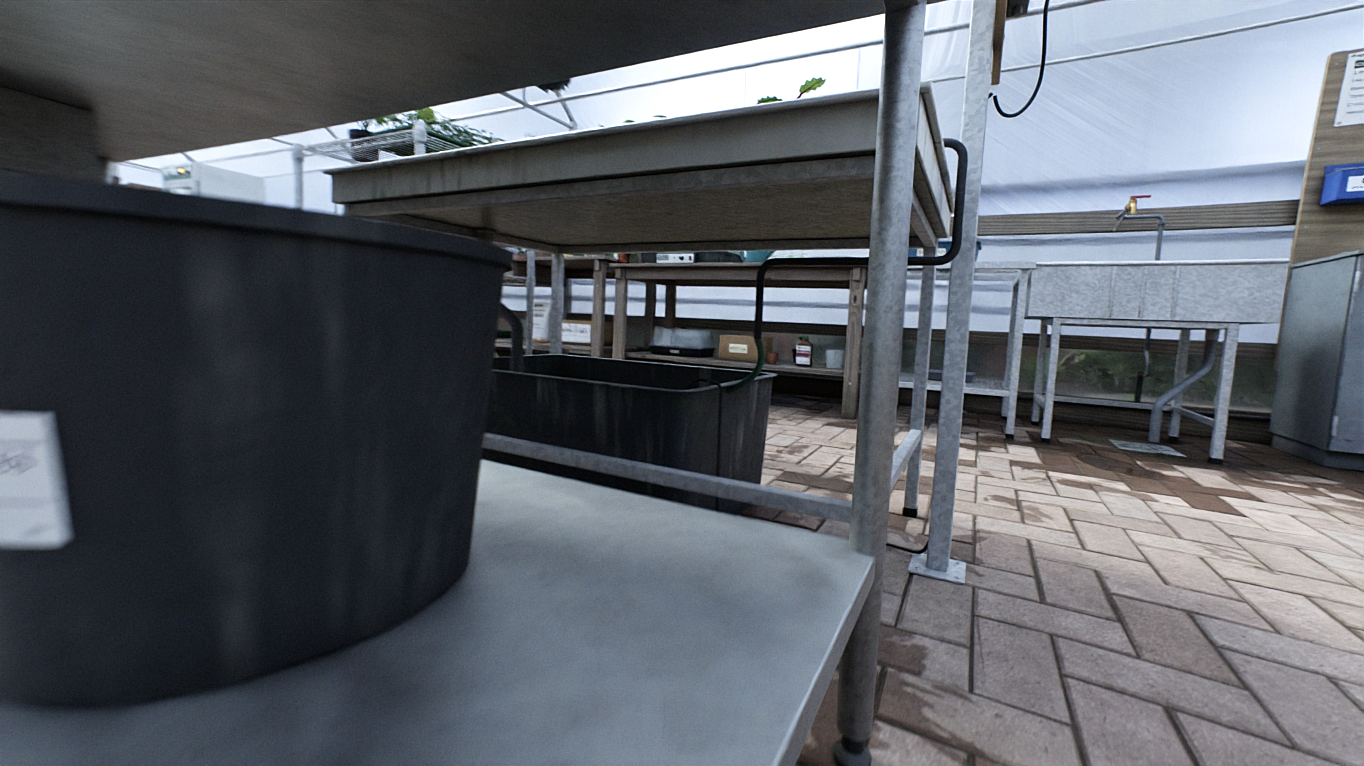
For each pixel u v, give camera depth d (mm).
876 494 544
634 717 310
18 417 274
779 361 3335
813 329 3549
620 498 687
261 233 289
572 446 1122
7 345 270
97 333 272
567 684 335
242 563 313
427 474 386
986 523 1333
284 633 331
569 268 4152
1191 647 842
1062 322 2323
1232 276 2072
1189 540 1296
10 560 290
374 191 1149
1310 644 881
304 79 807
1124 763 607
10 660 303
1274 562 1196
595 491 709
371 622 367
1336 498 1751
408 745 284
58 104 993
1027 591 991
